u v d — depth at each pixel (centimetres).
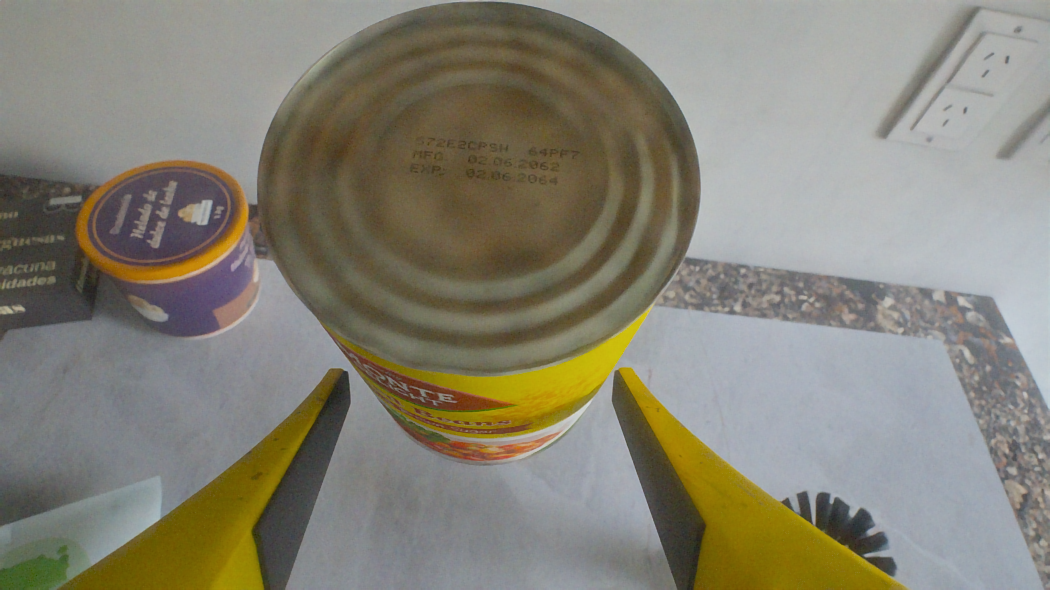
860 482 51.6
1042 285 65.8
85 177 60.9
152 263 43.8
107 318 52.3
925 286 67.1
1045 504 52.5
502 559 44.5
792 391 56.3
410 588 42.6
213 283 47.4
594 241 10.0
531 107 11.1
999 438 56.1
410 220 10.1
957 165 53.4
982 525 50.5
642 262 9.9
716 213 60.1
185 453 46.3
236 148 56.8
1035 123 49.3
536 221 10.2
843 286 65.4
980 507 51.5
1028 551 49.5
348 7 45.1
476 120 11.0
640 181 10.5
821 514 35.8
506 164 10.6
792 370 57.8
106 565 7.8
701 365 56.9
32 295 47.8
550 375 9.7
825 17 43.5
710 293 62.5
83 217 45.3
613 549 45.9
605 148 10.7
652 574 45.1
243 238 48.5
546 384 10.2
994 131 50.3
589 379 11.6
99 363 49.7
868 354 60.0
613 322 9.5
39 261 49.6
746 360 57.8
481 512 46.4
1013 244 60.9
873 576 7.8
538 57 11.5
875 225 60.1
